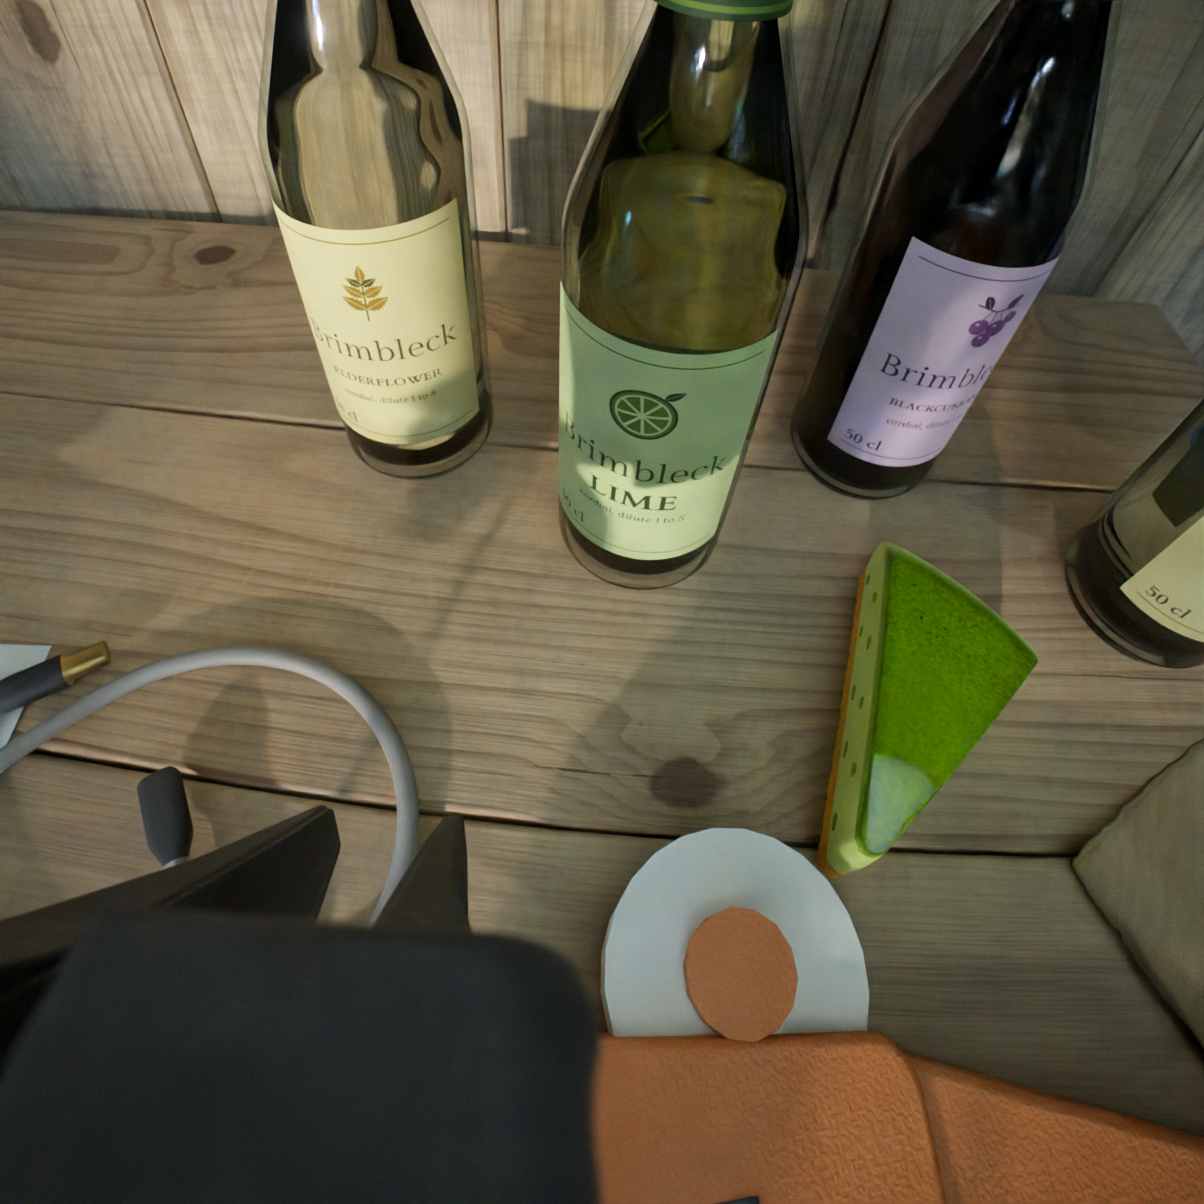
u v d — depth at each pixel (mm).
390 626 256
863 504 303
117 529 276
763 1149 138
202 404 325
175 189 432
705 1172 136
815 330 381
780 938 166
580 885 201
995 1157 140
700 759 228
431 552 278
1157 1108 165
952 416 263
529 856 205
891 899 200
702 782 223
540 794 218
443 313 242
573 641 256
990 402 349
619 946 168
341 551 276
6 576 258
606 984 163
